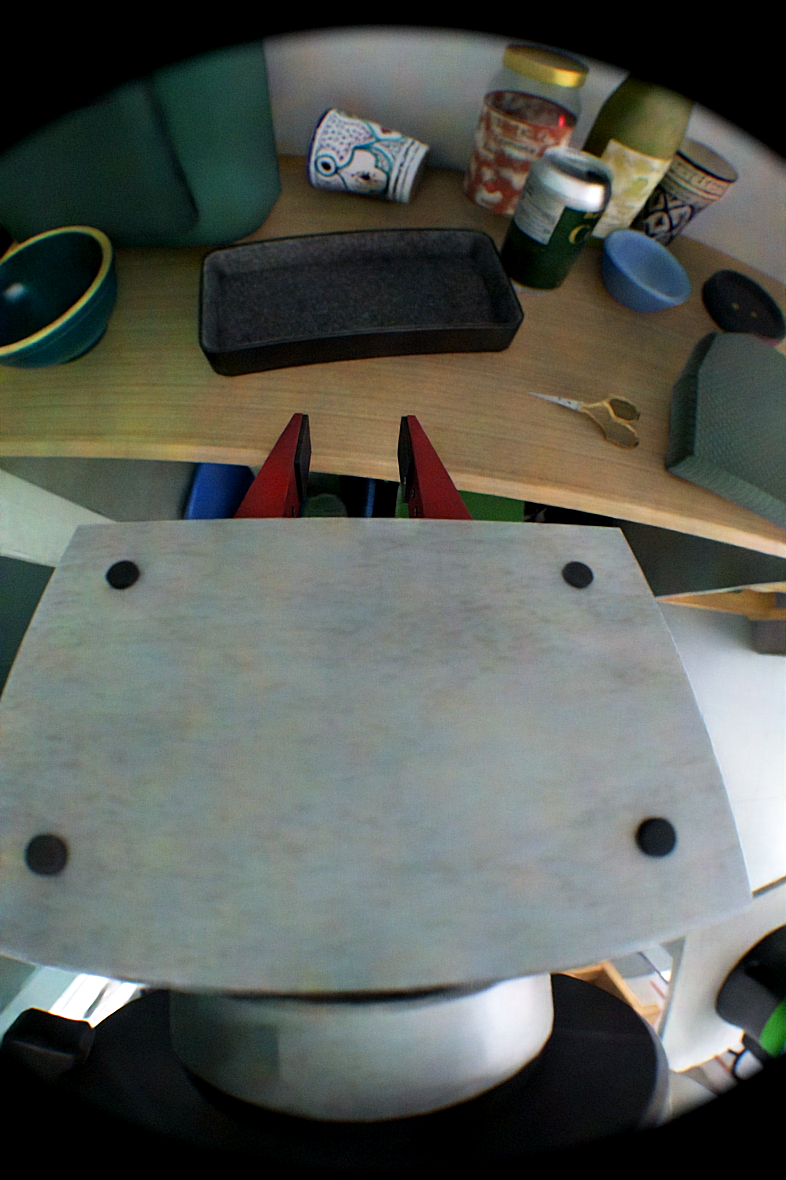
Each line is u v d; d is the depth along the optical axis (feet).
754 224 0.941
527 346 0.978
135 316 0.924
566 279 1.010
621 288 0.917
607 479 0.960
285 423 0.922
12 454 0.963
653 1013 2.195
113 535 0.232
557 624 0.216
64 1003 1.555
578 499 0.979
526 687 0.194
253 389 0.924
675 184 0.749
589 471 0.958
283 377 0.931
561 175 0.605
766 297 1.003
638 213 0.945
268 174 0.836
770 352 0.918
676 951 0.915
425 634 0.207
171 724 0.171
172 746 0.166
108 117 0.434
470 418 0.949
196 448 0.917
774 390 0.904
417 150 0.803
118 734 0.166
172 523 0.240
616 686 0.196
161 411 0.907
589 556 0.248
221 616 0.205
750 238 1.009
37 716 0.165
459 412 0.949
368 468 0.968
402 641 0.204
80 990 1.702
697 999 0.880
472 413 0.951
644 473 0.969
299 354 0.881
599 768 0.172
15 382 0.890
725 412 0.880
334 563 0.230
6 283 0.740
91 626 0.195
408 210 1.002
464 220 1.010
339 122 0.739
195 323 0.931
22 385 0.890
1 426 0.879
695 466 0.883
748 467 0.871
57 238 0.713
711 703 3.997
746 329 0.971
